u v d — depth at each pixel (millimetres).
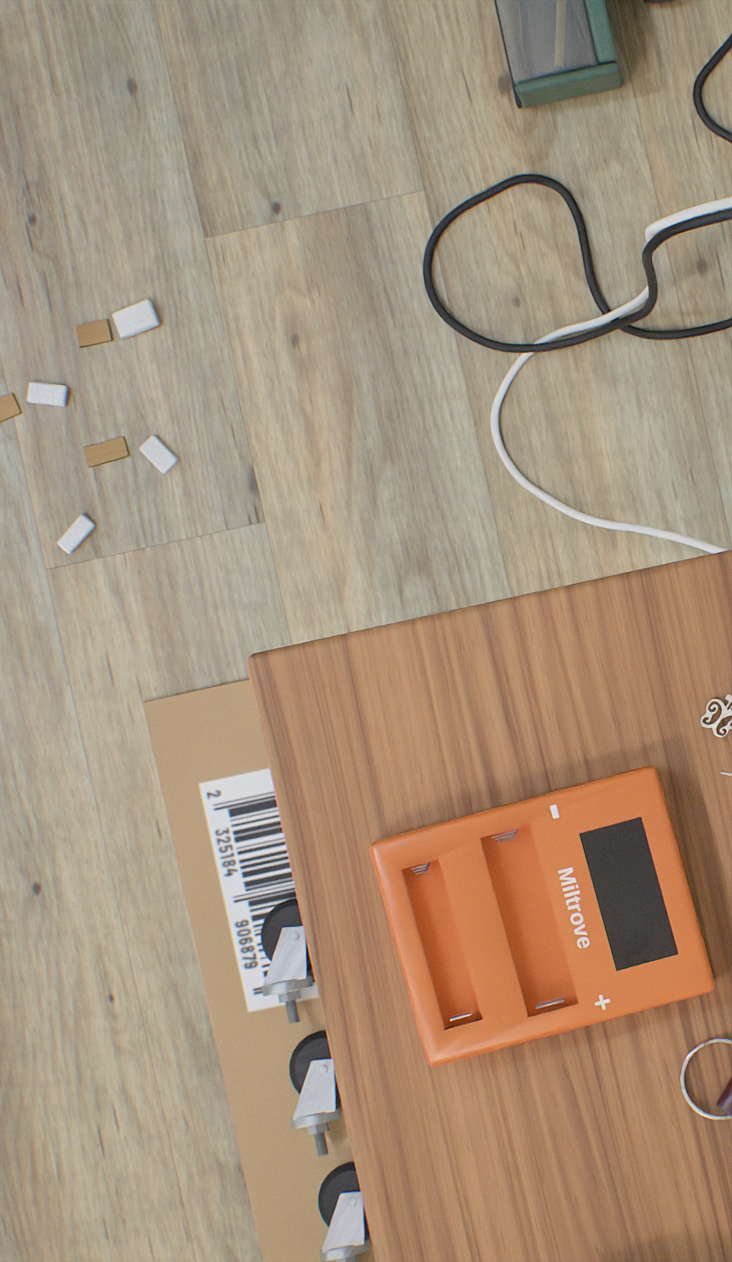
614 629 803
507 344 1713
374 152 1723
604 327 1703
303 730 803
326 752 803
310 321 1723
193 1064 1723
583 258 1718
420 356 1723
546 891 793
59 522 1723
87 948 1723
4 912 1723
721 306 1723
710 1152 803
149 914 1723
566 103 1723
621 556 1723
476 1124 803
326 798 803
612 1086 803
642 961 787
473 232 1723
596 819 787
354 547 1723
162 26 1723
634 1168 803
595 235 1723
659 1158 803
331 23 1723
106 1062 1723
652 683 803
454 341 1723
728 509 1723
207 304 1723
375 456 1723
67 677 1723
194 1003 1723
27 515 1723
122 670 1723
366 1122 803
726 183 1723
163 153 1723
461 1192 803
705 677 803
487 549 1723
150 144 1723
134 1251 1723
